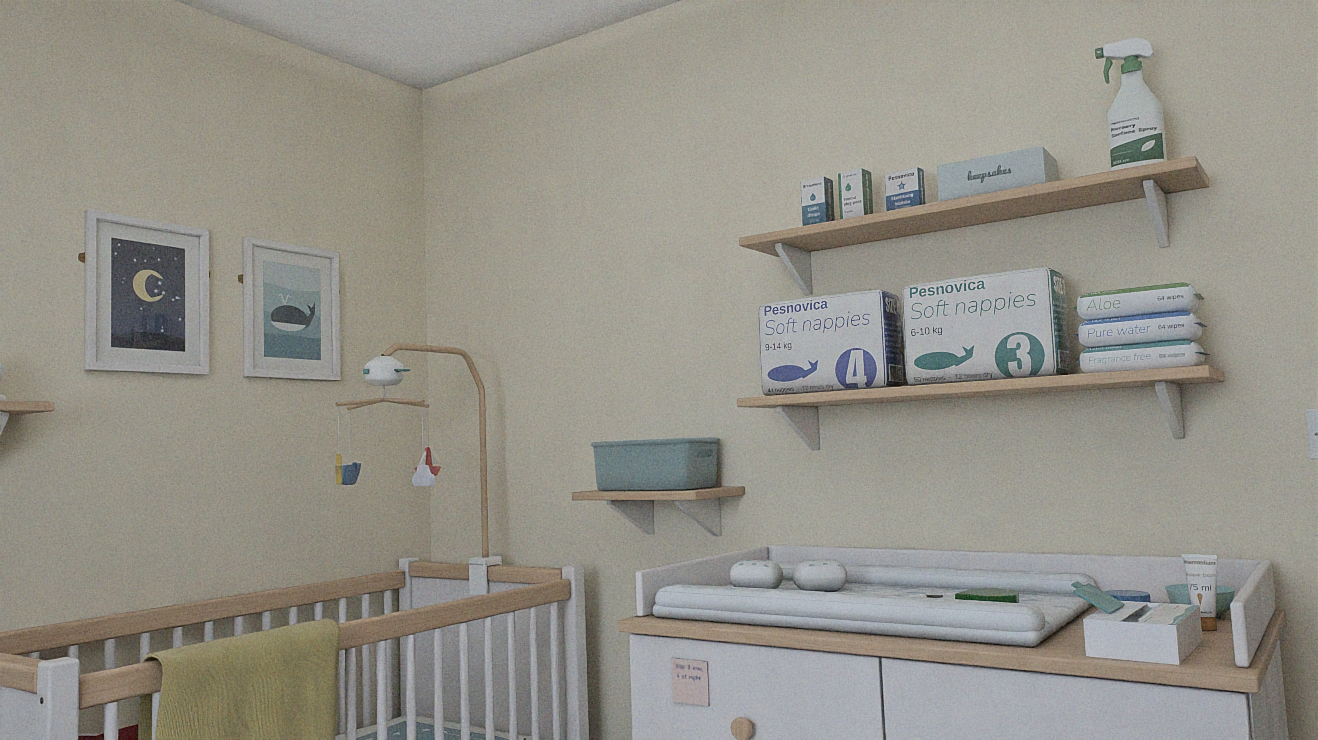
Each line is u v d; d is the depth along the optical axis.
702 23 2.498
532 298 2.791
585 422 2.661
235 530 2.475
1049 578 1.829
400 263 2.969
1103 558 1.873
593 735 2.601
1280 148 1.776
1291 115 1.769
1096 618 1.412
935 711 1.508
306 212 2.713
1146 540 1.871
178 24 2.454
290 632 1.813
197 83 2.482
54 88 2.207
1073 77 1.981
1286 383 1.756
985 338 1.879
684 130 2.516
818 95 2.303
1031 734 1.428
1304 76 1.761
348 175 2.838
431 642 2.775
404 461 2.926
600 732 2.588
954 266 2.102
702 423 2.448
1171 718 1.328
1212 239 1.830
